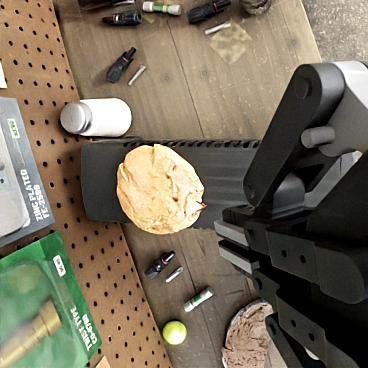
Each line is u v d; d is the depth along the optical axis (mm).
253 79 417
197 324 511
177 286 509
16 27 368
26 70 372
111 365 378
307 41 388
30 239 321
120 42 461
